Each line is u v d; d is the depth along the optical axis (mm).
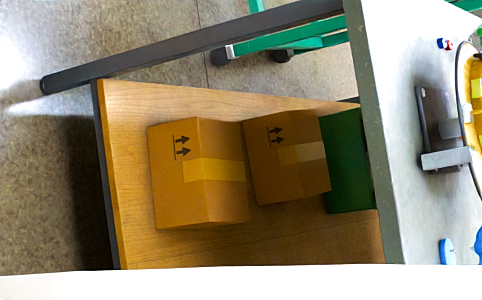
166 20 2457
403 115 1566
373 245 2889
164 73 2394
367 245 2846
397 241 1444
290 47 2648
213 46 1721
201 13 2628
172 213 1875
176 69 2449
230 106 2282
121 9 2282
